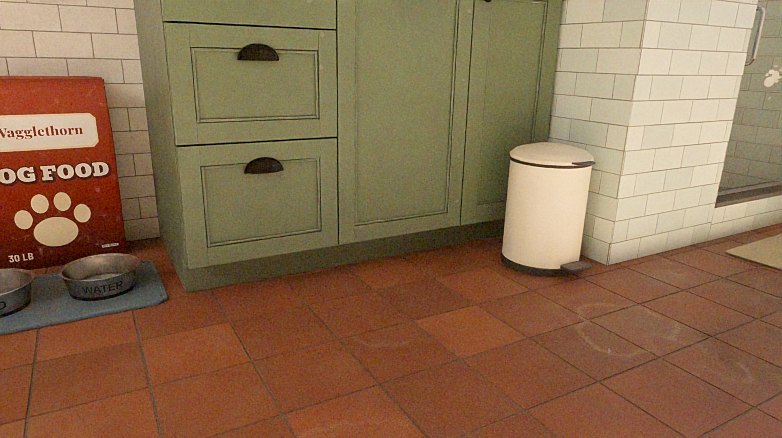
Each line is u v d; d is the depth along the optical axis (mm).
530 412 1004
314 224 1513
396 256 1775
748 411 1025
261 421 965
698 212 1915
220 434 930
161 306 1388
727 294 1540
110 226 1679
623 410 1016
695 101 1729
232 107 1315
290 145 1407
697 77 1701
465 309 1410
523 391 1067
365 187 1563
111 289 1409
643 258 1809
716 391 1082
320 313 1370
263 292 1484
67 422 948
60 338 1223
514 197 1638
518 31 1683
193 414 976
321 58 1384
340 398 1032
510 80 1721
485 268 1691
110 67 1690
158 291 1465
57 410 981
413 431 945
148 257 1716
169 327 1283
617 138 1641
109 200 1656
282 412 991
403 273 1636
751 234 2094
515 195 1632
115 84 1710
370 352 1195
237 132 1330
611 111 1646
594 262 1762
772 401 1054
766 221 2184
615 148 1651
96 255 1535
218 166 1331
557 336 1284
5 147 1482
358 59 1444
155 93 1479
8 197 1516
